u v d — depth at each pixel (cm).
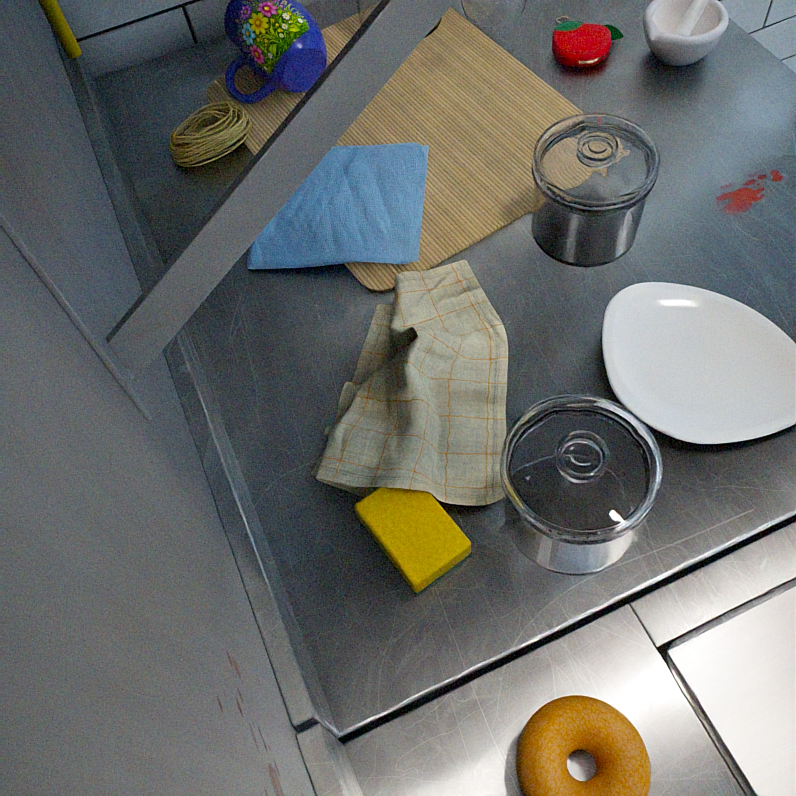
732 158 88.7
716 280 80.2
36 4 91.2
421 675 62.8
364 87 37.3
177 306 43.4
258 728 41.6
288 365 79.5
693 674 60.3
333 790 50.0
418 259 84.7
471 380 74.6
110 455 35.3
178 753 27.0
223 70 105.4
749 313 75.8
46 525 23.9
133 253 75.7
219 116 96.2
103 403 38.3
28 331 30.9
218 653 39.8
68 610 22.7
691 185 87.2
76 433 31.4
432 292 82.3
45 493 25.0
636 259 82.5
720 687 59.7
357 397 74.8
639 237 84.0
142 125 101.0
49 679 19.6
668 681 60.9
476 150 92.6
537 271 82.9
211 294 85.3
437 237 86.1
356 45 35.4
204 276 42.5
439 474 71.1
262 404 77.4
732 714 58.6
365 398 74.8
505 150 92.2
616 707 60.3
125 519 33.2
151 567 34.0
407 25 35.7
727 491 68.4
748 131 90.7
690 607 63.6
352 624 65.4
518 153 91.7
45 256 37.5
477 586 66.1
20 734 17.1
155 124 100.9
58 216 47.7
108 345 43.6
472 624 64.5
